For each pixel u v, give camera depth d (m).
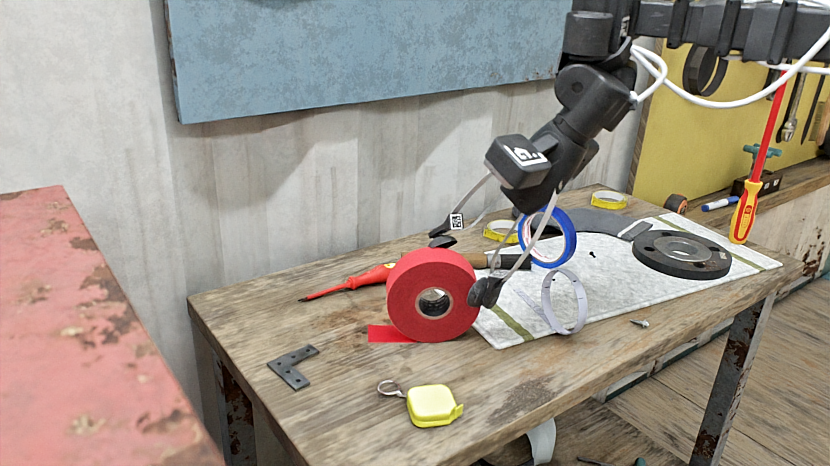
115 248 0.785
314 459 0.595
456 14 0.933
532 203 0.668
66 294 0.442
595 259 0.992
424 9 0.896
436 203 1.107
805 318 2.232
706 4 0.599
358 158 0.953
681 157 1.480
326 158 0.917
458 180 1.097
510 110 1.157
